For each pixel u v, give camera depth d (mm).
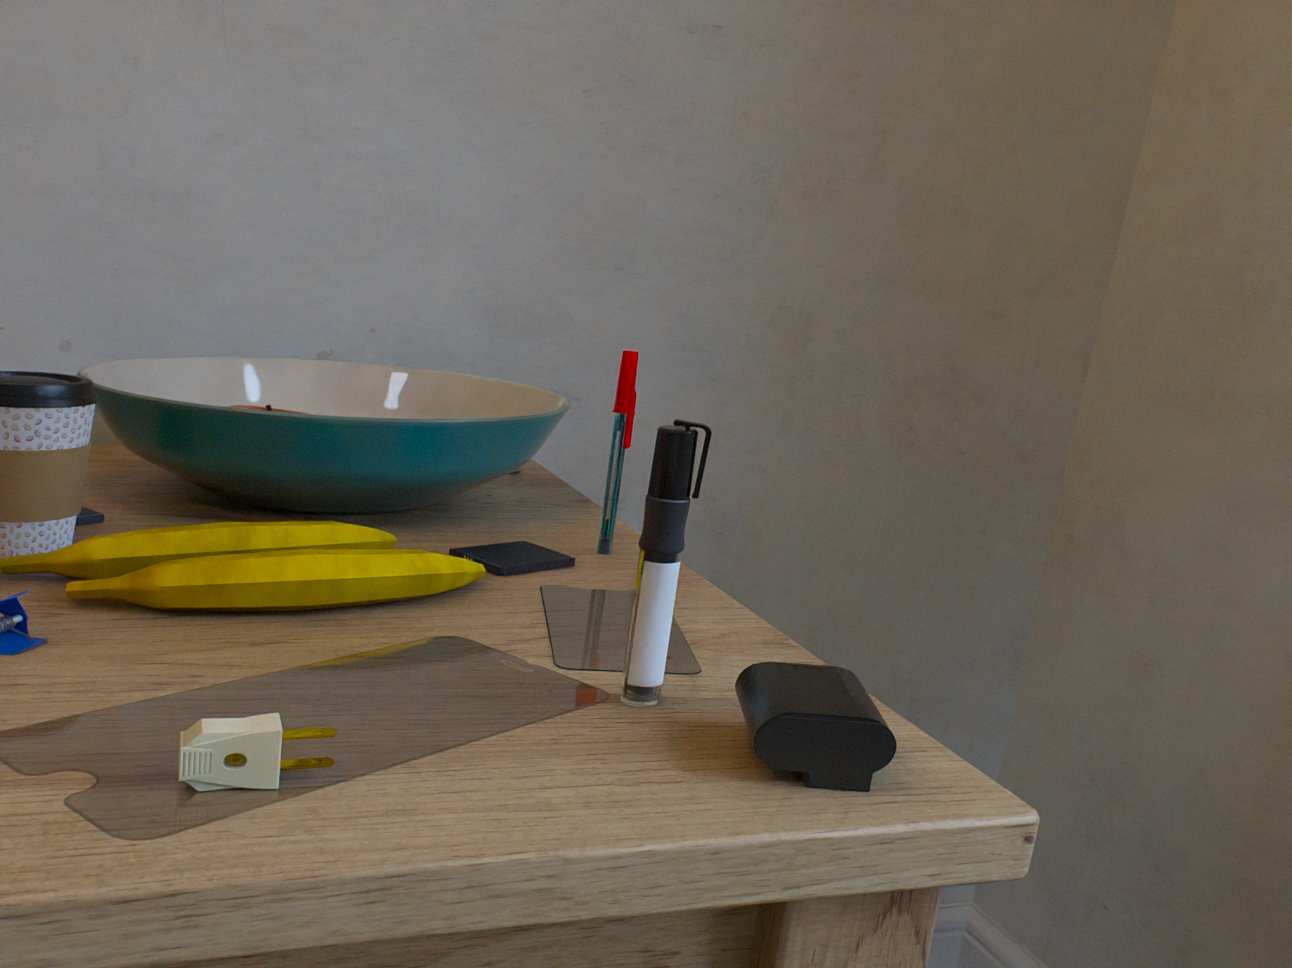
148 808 384
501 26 996
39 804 382
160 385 882
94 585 567
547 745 456
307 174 980
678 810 413
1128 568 1198
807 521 1207
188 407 693
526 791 417
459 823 391
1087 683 1244
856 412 1191
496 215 1034
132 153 939
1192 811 1116
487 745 452
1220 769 1089
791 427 1174
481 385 953
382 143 992
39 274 941
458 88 998
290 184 979
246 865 356
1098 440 1242
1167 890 1141
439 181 1013
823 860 410
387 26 970
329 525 655
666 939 448
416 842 377
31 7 895
